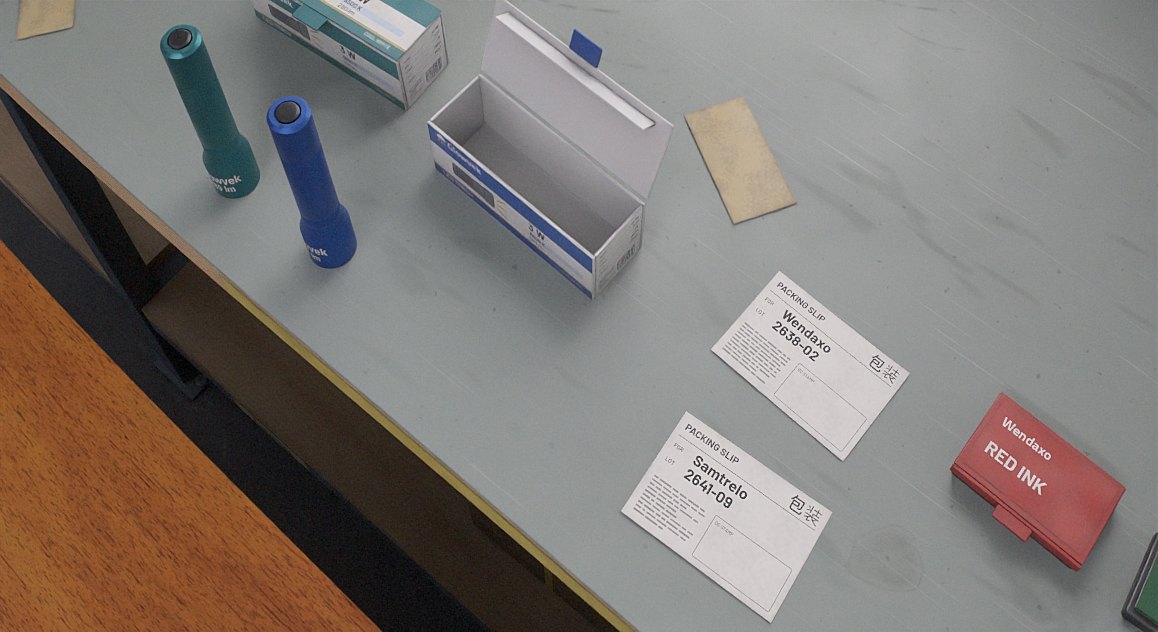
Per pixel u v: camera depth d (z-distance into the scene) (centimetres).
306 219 67.2
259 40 79.7
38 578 63.0
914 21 81.4
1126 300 70.5
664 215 73.0
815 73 78.9
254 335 136.9
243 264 70.8
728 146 75.6
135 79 77.9
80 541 64.2
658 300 70.0
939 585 61.7
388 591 142.5
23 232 167.6
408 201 73.3
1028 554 62.5
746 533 62.8
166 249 143.2
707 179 74.4
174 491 65.7
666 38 80.3
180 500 65.5
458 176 72.5
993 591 61.5
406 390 66.8
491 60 71.4
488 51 71.3
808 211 73.3
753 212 73.1
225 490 65.8
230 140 69.5
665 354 68.2
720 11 81.6
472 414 66.1
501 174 74.1
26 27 80.2
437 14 74.5
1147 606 59.9
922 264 71.5
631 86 78.1
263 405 132.5
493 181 69.0
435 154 72.9
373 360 67.7
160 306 138.6
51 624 61.8
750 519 63.2
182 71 63.4
